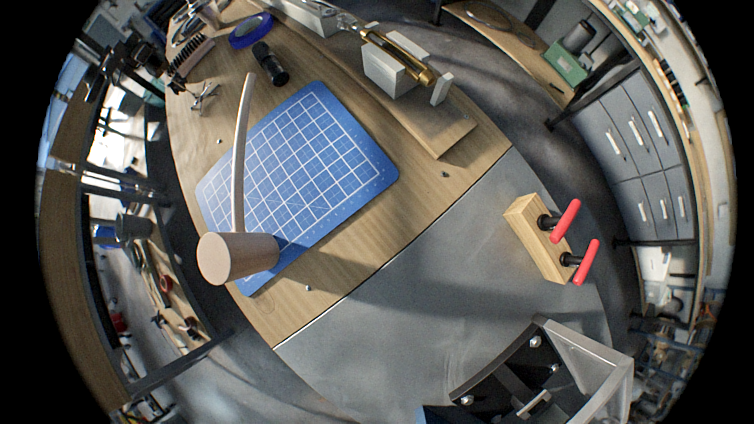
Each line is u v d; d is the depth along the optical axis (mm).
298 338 236
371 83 269
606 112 615
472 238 254
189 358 494
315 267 249
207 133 275
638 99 373
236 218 195
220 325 913
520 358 211
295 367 228
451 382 226
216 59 303
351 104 278
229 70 295
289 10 276
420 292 246
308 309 242
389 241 254
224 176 261
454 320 240
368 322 240
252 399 833
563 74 899
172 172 1043
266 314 239
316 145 266
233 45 290
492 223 257
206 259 148
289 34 303
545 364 206
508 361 211
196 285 943
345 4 1236
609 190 1034
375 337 238
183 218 999
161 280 709
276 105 279
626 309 888
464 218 258
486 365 229
